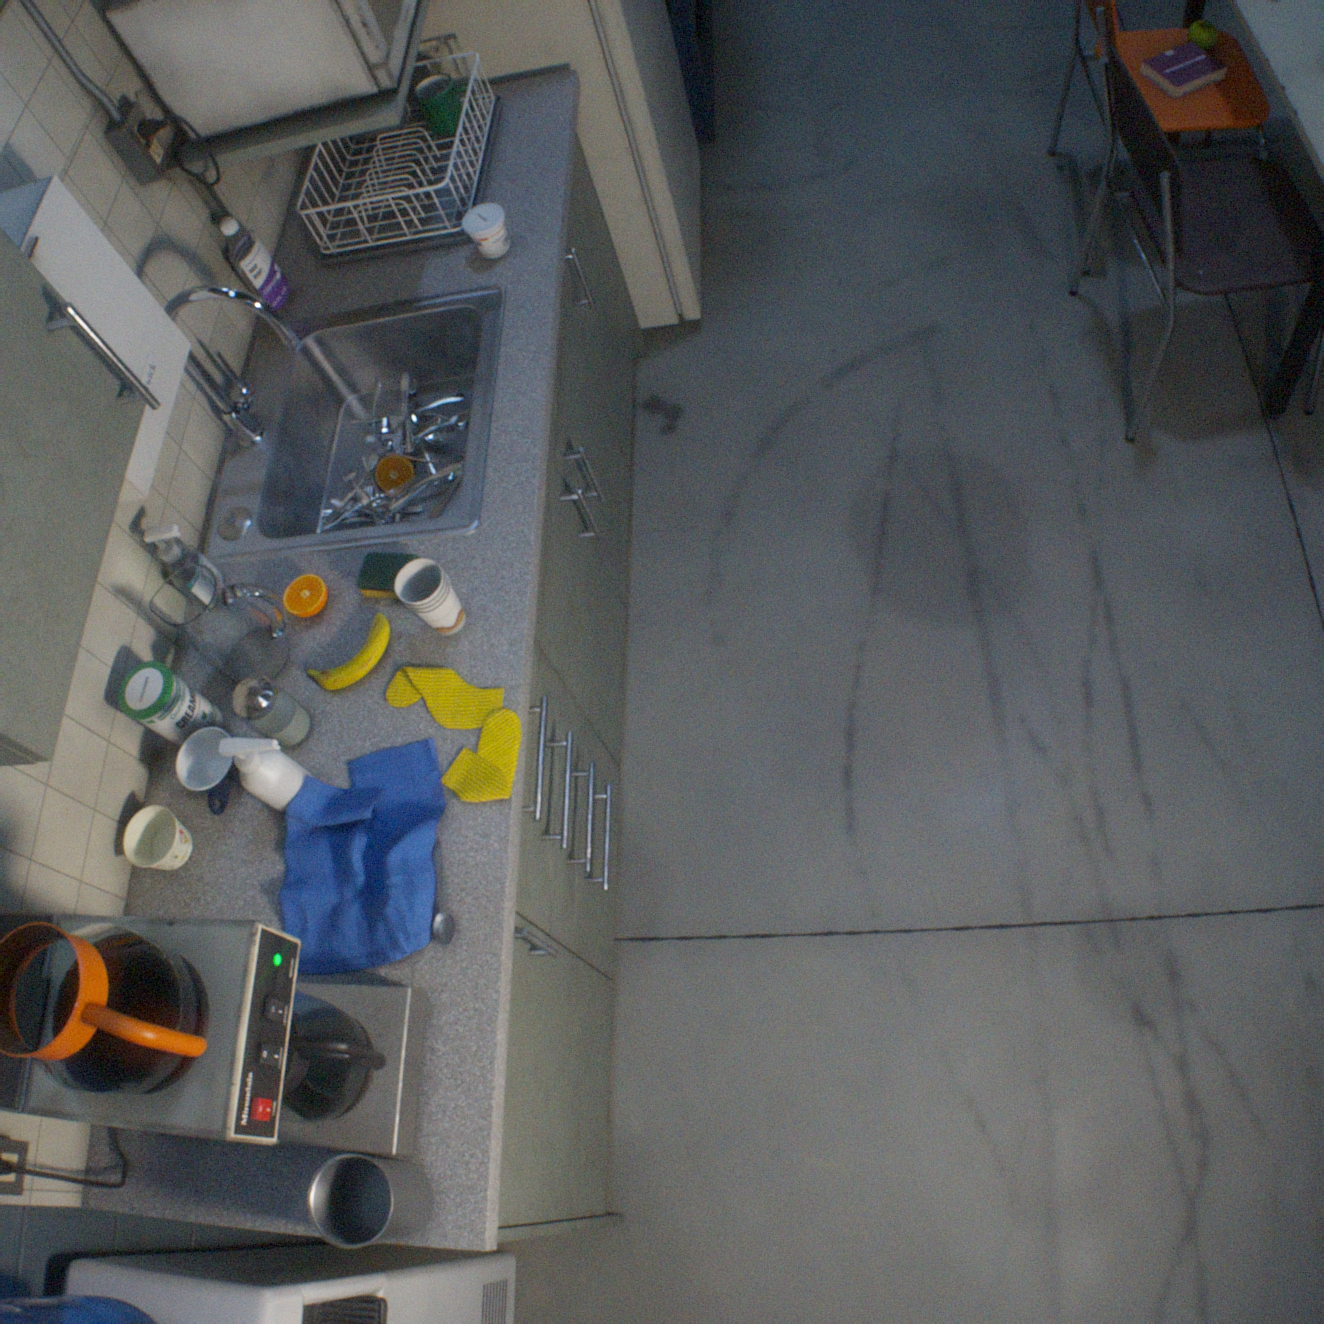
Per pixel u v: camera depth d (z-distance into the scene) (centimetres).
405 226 204.6
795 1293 197.4
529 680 161.7
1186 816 216.7
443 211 199.8
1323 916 202.2
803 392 280.2
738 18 353.0
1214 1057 197.1
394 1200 119.6
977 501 256.6
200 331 185.0
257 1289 125.0
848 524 261.6
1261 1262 180.2
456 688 159.5
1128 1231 188.4
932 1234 196.4
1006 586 246.2
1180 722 224.8
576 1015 188.0
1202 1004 201.6
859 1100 209.5
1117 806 221.0
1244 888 208.2
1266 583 232.3
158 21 149.8
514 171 205.0
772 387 283.0
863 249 296.2
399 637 165.9
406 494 196.5
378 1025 134.7
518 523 169.5
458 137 192.2
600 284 243.8
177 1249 161.1
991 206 293.3
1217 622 231.5
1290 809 212.1
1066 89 274.1
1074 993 208.3
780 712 246.2
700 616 260.3
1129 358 263.5
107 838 155.1
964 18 330.2
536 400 178.9
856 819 232.6
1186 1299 180.9
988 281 282.6
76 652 106.7
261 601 174.9
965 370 272.4
